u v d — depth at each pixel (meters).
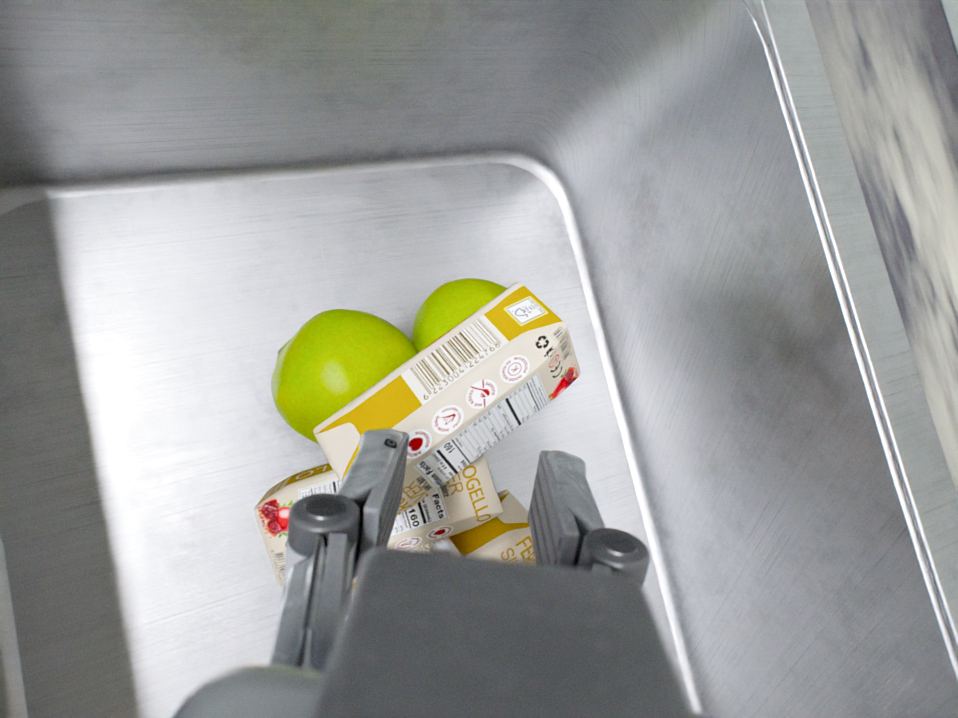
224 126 0.278
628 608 0.061
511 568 0.064
